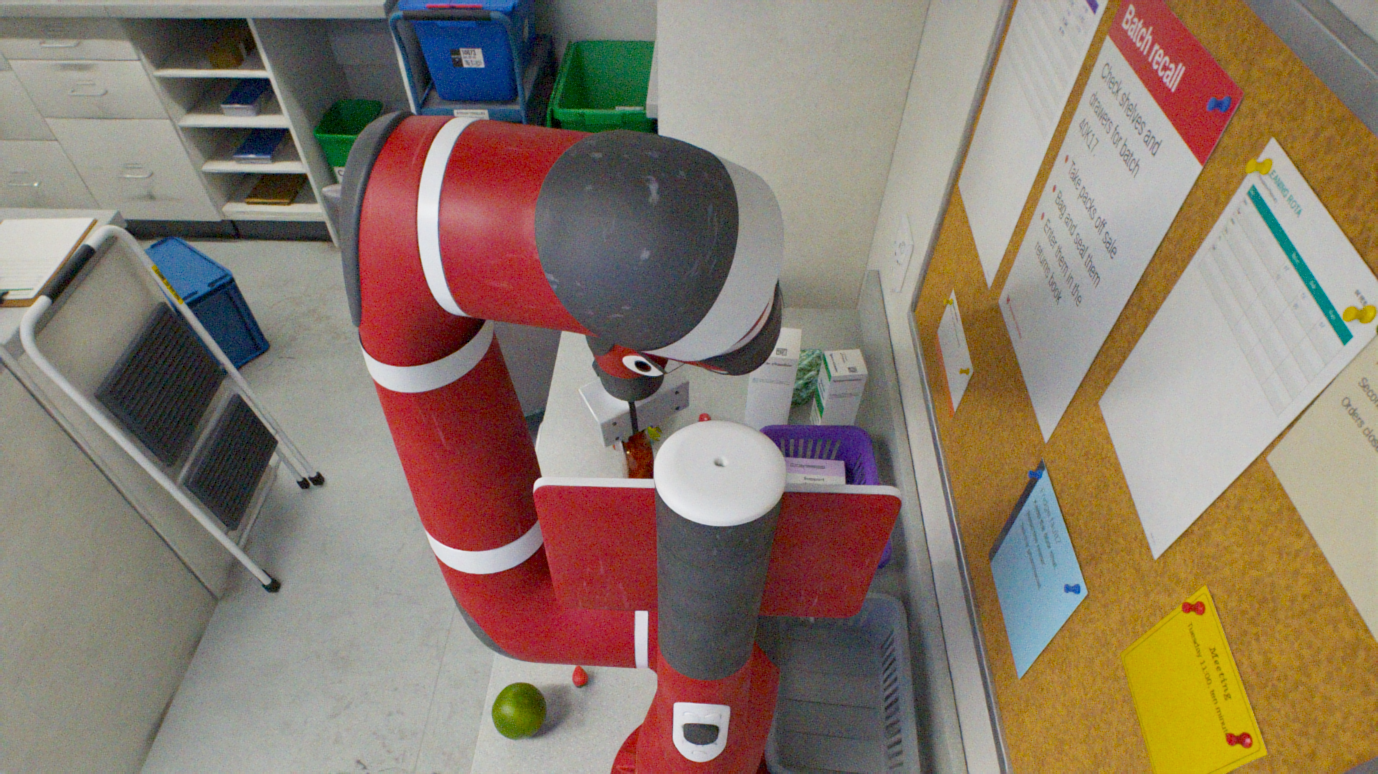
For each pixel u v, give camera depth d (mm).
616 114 2670
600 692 1039
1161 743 506
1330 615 380
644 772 827
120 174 3039
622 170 362
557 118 2712
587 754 989
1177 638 495
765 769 961
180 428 1909
